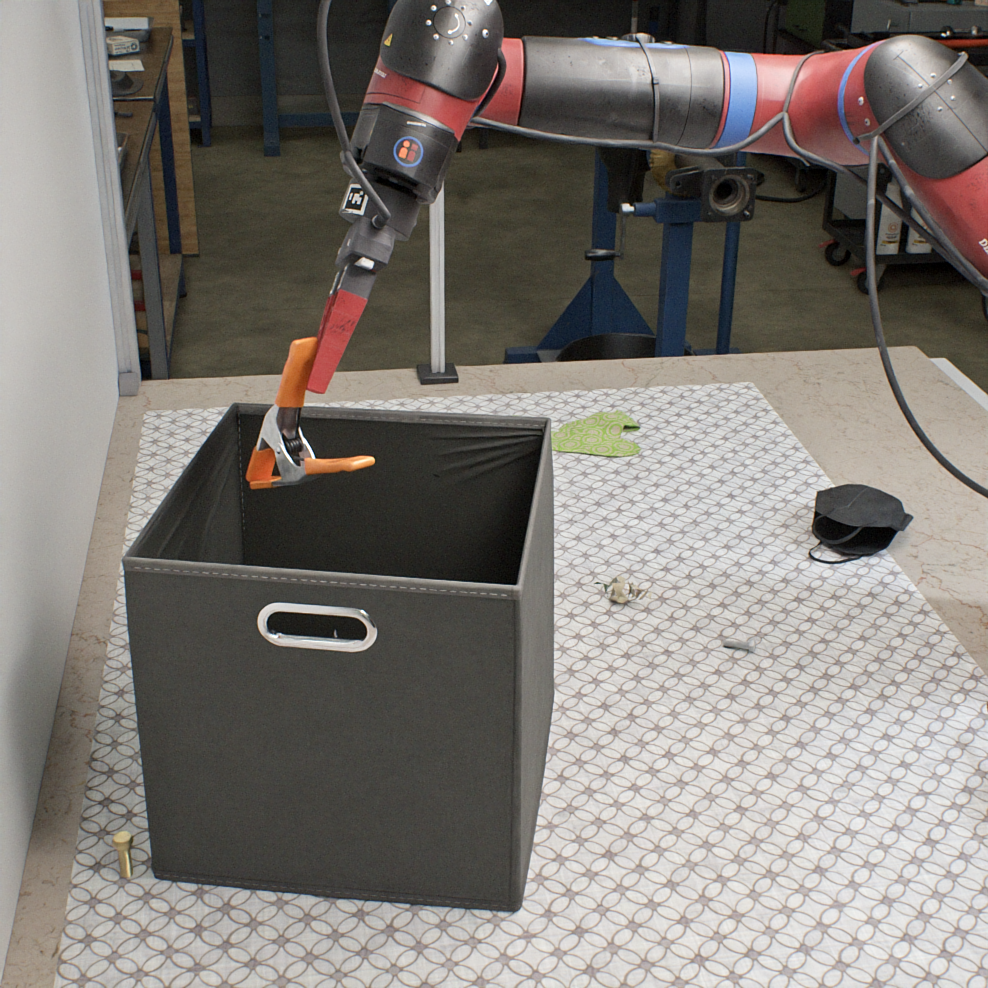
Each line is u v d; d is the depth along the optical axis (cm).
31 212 152.9
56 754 144.0
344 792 121.3
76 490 173.8
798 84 133.5
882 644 163.3
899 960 120.4
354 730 118.3
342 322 115.6
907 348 245.7
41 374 153.4
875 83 121.7
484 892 124.2
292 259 552.3
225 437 139.3
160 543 122.4
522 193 638.8
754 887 128.0
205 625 115.5
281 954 120.3
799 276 540.7
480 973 118.6
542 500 129.7
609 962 119.9
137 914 124.2
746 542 184.2
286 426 123.2
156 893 126.5
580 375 233.5
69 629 162.5
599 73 131.4
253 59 734.8
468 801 120.2
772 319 499.1
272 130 712.4
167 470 200.8
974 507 193.7
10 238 139.9
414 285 526.9
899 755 145.2
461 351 469.2
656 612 168.9
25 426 142.3
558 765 143.1
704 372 235.2
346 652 115.1
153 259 388.7
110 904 125.3
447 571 146.7
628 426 213.6
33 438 146.4
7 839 122.9
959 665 159.7
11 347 137.3
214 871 126.6
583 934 122.7
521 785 119.2
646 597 171.9
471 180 657.4
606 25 752.6
